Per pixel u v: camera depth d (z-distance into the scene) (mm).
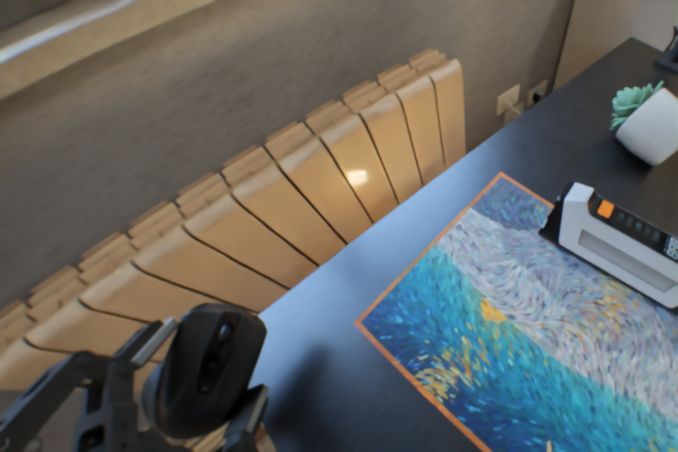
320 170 497
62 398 109
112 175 360
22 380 304
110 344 377
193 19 333
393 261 306
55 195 321
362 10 490
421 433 228
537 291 289
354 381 247
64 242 355
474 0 654
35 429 97
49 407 104
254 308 576
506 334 268
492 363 255
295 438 222
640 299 285
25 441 92
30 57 227
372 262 305
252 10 375
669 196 353
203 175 460
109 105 318
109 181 361
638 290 284
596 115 427
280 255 545
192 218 391
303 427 227
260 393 208
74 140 309
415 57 604
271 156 536
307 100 522
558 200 291
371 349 261
